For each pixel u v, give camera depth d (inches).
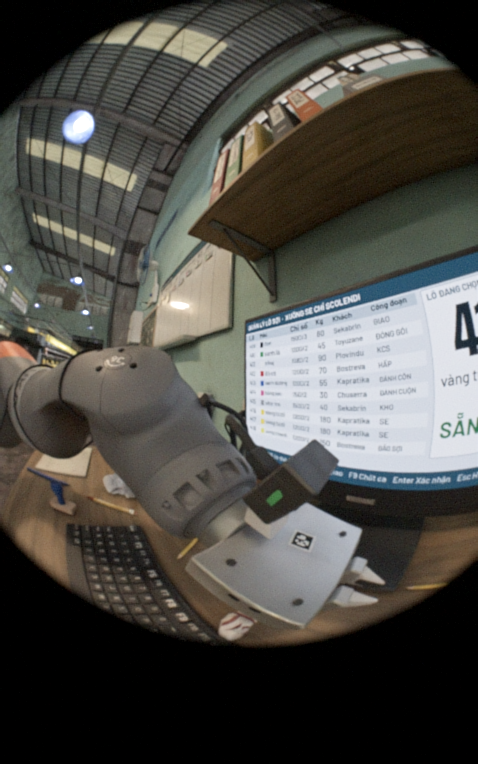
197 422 6.01
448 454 4.45
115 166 212.21
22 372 5.39
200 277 41.00
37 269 451.46
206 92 123.82
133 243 137.43
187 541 6.66
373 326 8.90
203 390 33.46
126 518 7.22
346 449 8.44
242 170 14.97
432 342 6.49
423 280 7.10
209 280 37.28
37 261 433.02
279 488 2.83
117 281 123.44
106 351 6.09
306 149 11.33
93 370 5.02
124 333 123.58
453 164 7.57
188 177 94.12
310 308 12.09
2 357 5.59
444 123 4.34
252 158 14.06
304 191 15.75
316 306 11.77
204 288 38.34
